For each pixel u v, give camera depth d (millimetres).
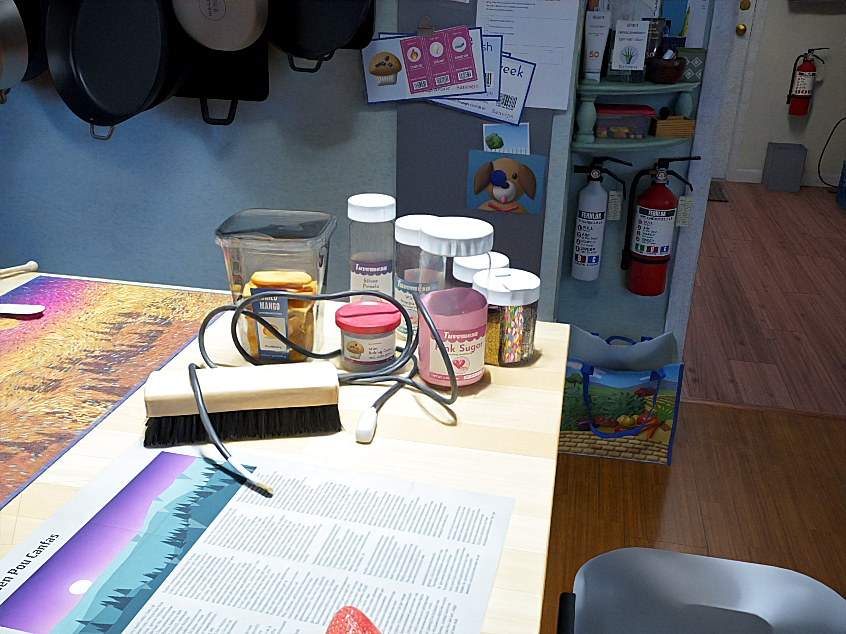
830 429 2537
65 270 2284
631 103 2332
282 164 2043
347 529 550
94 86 1850
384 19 1864
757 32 5198
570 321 2615
